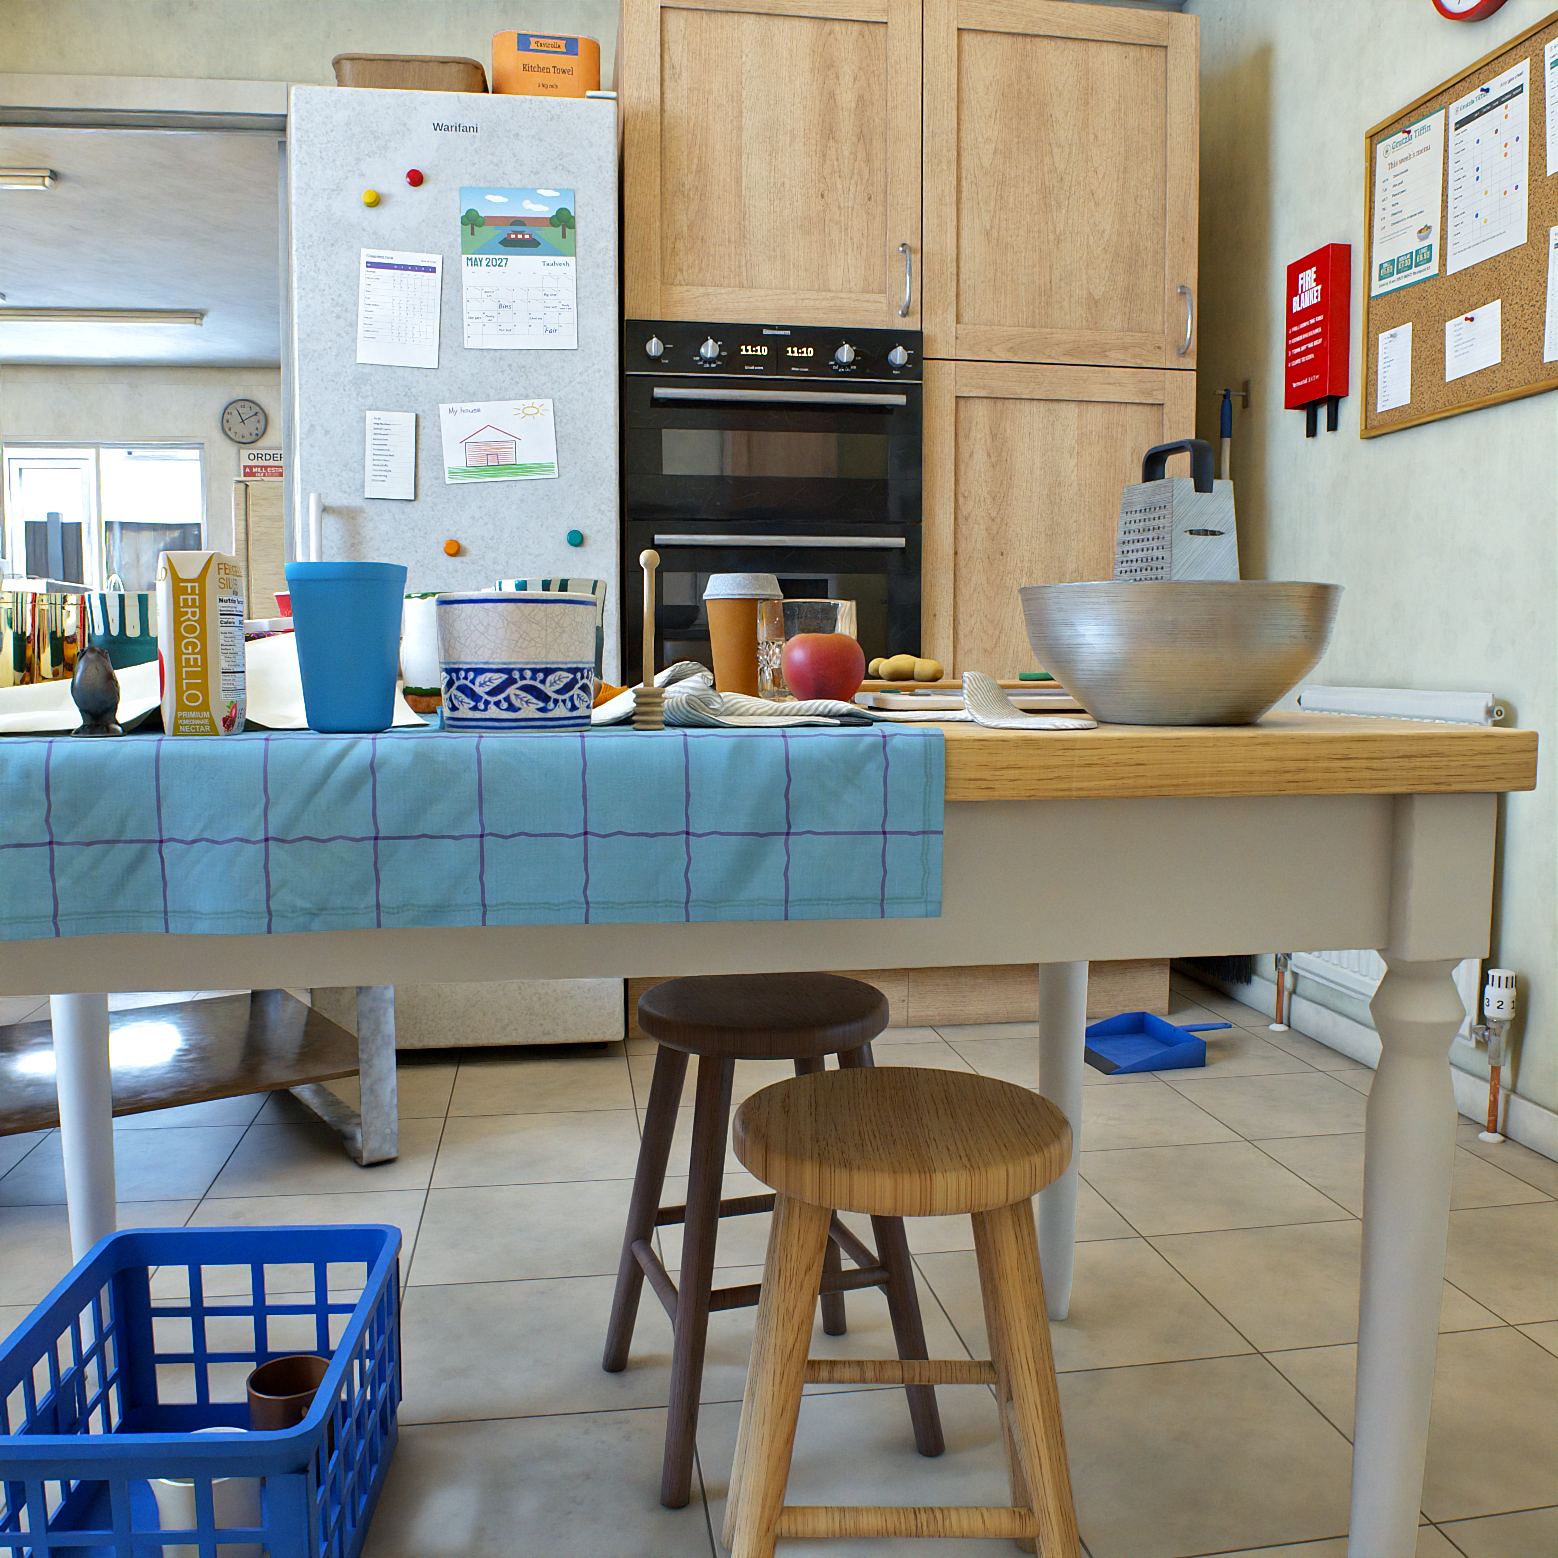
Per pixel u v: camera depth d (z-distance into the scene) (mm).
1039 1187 957
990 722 895
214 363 7588
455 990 2652
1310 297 2759
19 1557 1114
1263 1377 1504
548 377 2576
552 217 2549
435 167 2510
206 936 803
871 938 866
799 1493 1298
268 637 1130
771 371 2714
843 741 808
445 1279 1753
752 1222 1939
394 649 821
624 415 2720
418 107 2496
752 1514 955
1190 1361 1542
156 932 756
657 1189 1485
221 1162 2154
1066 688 974
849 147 2728
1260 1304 1678
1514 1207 1963
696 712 874
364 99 2480
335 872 764
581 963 839
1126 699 924
